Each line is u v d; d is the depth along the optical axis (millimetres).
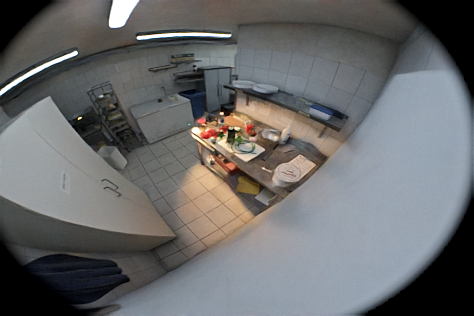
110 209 611
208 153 2511
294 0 249
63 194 322
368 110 694
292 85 1078
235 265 136
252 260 122
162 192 1862
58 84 1133
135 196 1246
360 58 506
